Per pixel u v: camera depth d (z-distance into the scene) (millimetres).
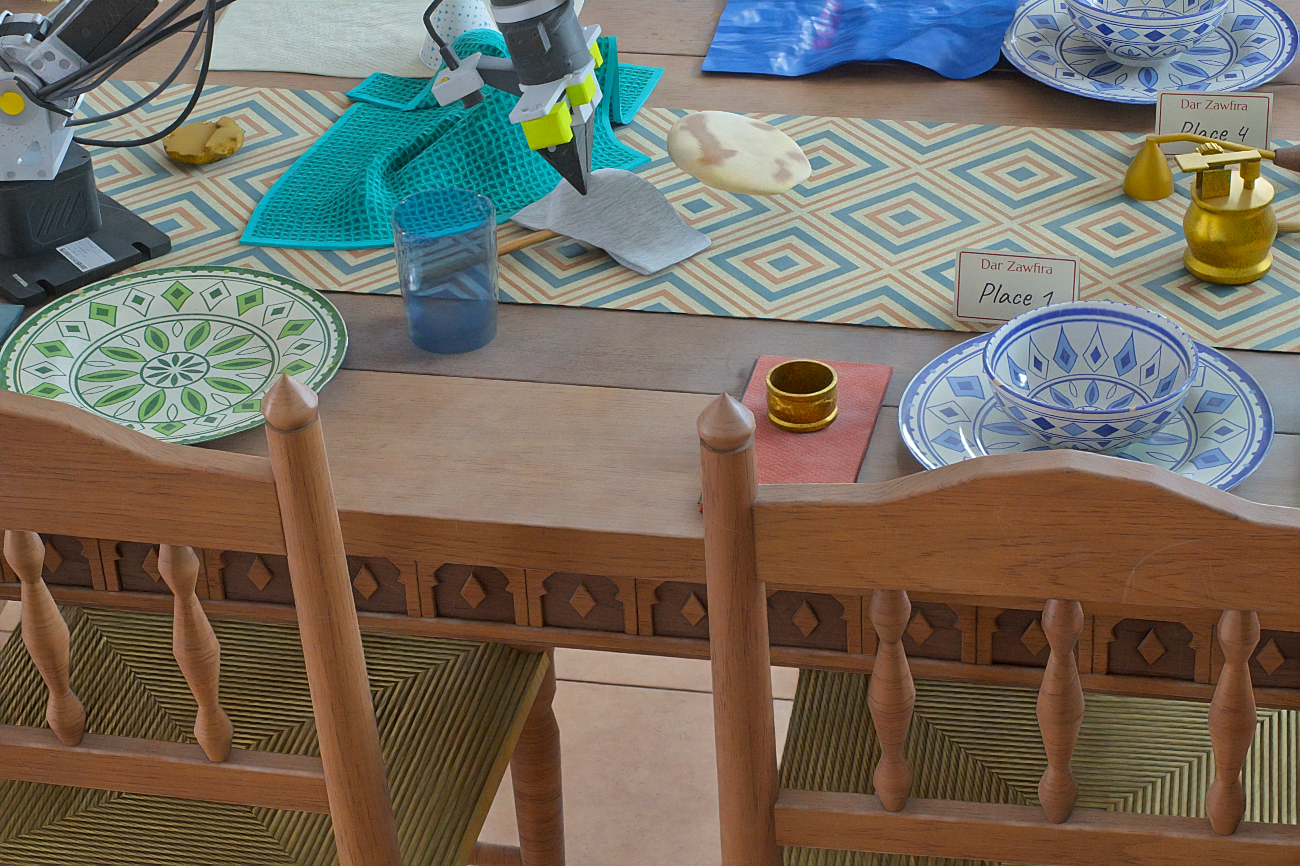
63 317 2187
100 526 1872
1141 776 2207
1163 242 2243
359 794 1962
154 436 2051
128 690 2345
